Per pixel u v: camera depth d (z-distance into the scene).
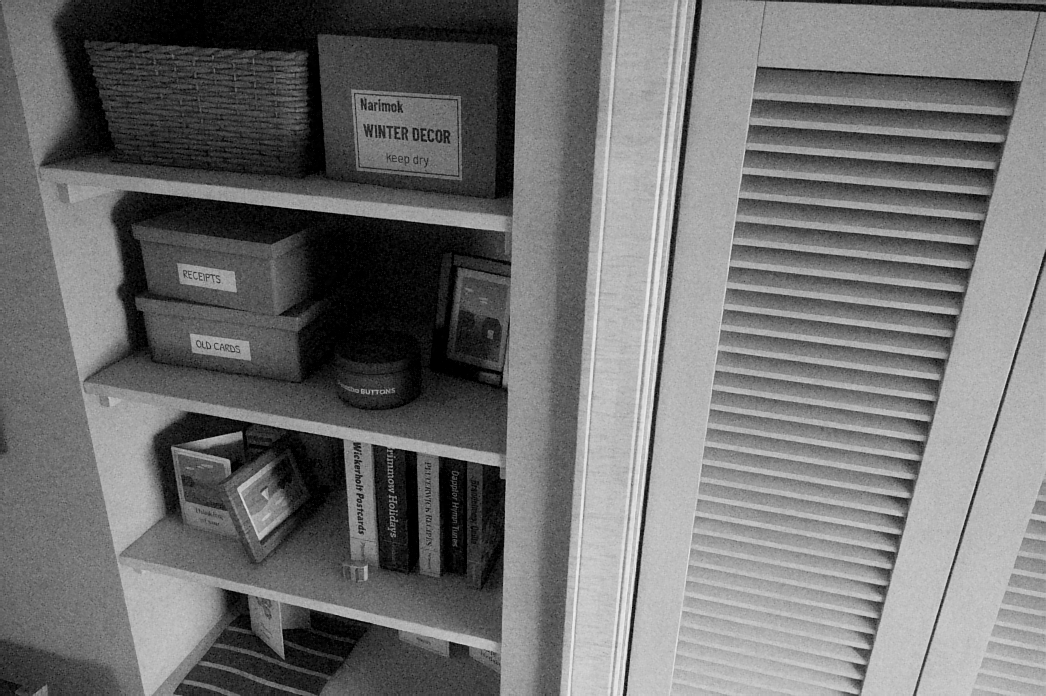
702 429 1.045
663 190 0.907
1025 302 0.885
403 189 1.084
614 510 1.082
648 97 0.872
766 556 1.096
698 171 0.924
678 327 1.001
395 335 1.276
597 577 1.129
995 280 0.885
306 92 1.089
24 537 1.446
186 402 1.231
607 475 1.063
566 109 0.912
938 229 0.888
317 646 1.668
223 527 1.453
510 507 1.140
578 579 1.137
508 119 1.045
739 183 0.918
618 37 0.854
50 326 1.240
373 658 1.646
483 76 0.995
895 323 0.934
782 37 0.851
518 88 0.917
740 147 0.903
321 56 1.056
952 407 0.950
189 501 1.455
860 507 1.031
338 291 1.360
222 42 1.324
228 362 1.302
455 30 1.194
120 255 1.311
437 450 1.141
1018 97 0.815
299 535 1.469
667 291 1.022
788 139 0.895
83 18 1.177
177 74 1.093
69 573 1.451
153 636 1.528
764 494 1.072
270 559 1.407
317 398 1.245
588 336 0.988
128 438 1.388
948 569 1.028
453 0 1.295
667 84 0.863
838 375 0.980
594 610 1.153
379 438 1.160
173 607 1.573
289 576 1.369
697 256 0.962
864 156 0.876
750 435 1.047
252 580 1.358
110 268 1.295
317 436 1.563
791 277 0.956
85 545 1.411
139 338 1.380
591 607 1.151
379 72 1.038
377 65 1.036
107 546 1.397
